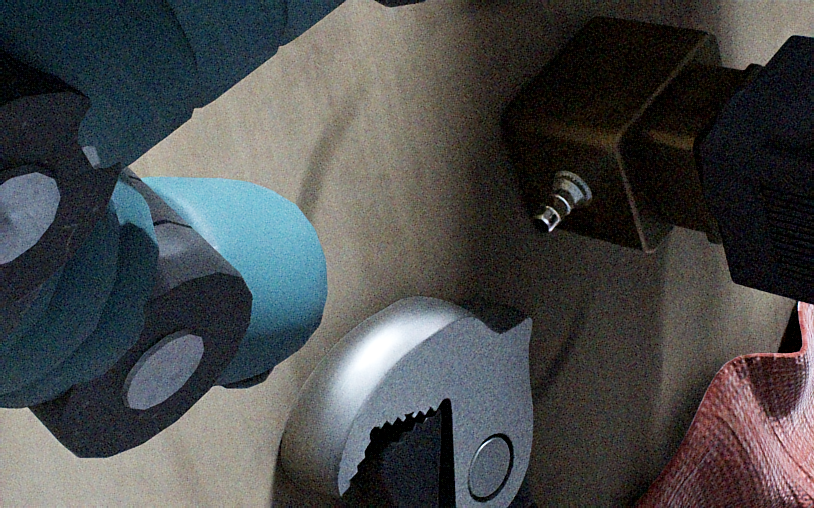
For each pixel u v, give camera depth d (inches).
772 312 14.31
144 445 8.69
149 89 3.14
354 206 9.56
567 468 12.20
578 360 11.95
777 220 9.28
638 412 12.85
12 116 2.91
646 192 10.15
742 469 13.56
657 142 9.83
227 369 5.28
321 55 9.03
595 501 12.65
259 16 3.25
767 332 14.33
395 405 9.42
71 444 4.72
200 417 8.97
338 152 9.34
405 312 9.62
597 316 12.01
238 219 5.21
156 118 3.23
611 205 10.23
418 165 9.94
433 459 9.88
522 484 11.00
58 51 3.00
